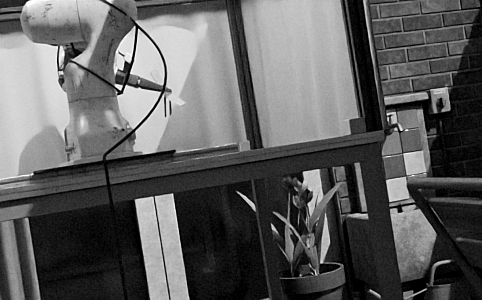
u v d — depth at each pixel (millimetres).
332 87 2049
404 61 3632
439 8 3697
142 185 1576
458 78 3709
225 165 1613
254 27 2658
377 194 1710
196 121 2738
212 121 2765
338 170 3509
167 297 3308
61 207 1533
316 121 2191
